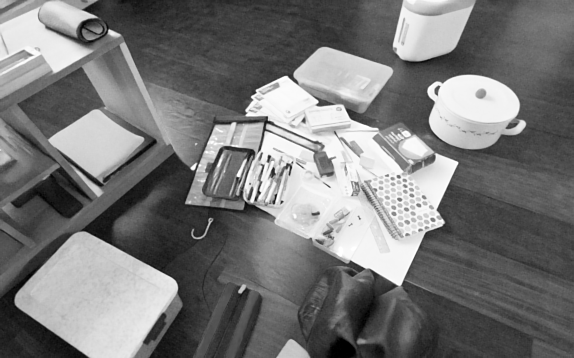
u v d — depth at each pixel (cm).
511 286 85.9
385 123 124.1
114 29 176.5
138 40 168.5
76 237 85.7
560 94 129.3
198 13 182.8
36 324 85.7
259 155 112.2
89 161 106.6
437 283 87.2
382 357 67.4
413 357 67.9
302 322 81.9
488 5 173.3
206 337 76.4
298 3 184.4
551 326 79.7
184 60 155.7
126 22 180.5
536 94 129.9
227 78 145.6
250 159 111.7
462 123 107.0
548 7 169.2
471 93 111.4
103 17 185.2
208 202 104.8
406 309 73.3
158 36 170.0
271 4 185.2
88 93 143.8
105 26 84.7
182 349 80.5
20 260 90.1
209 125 128.0
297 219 98.3
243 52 157.4
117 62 93.3
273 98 129.8
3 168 85.4
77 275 79.5
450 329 80.4
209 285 89.8
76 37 80.8
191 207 105.4
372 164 110.5
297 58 152.4
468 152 113.7
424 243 94.2
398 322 71.4
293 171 111.6
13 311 88.0
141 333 70.7
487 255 91.2
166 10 186.7
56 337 83.6
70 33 81.4
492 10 170.1
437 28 133.4
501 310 82.5
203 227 100.8
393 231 95.6
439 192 103.8
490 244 93.1
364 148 116.4
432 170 109.1
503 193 103.1
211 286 89.6
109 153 108.7
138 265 80.2
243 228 99.9
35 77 74.1
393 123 123.9
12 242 89.0
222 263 93.5
